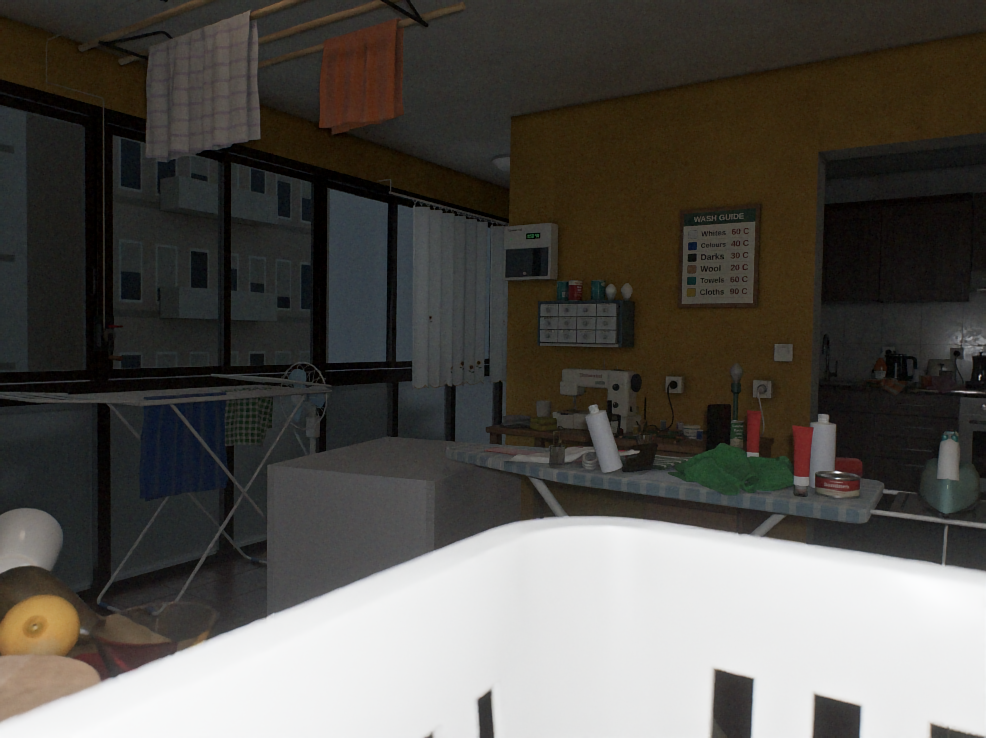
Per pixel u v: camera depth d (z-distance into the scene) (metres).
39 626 0.608
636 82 3.541
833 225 5.245
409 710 0.217
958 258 4.826
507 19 2.864
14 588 0.672
